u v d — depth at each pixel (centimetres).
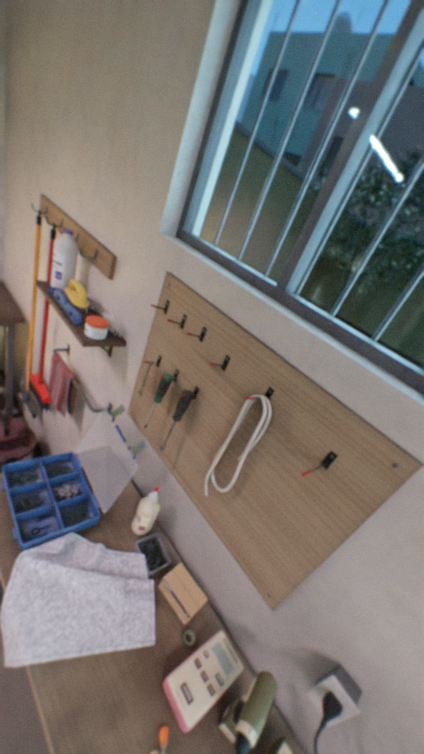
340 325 63.4
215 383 80.2
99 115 105.5
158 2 79.3
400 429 52.6
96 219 116.1
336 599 65.4
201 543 96.2
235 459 78.7
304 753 77.4
